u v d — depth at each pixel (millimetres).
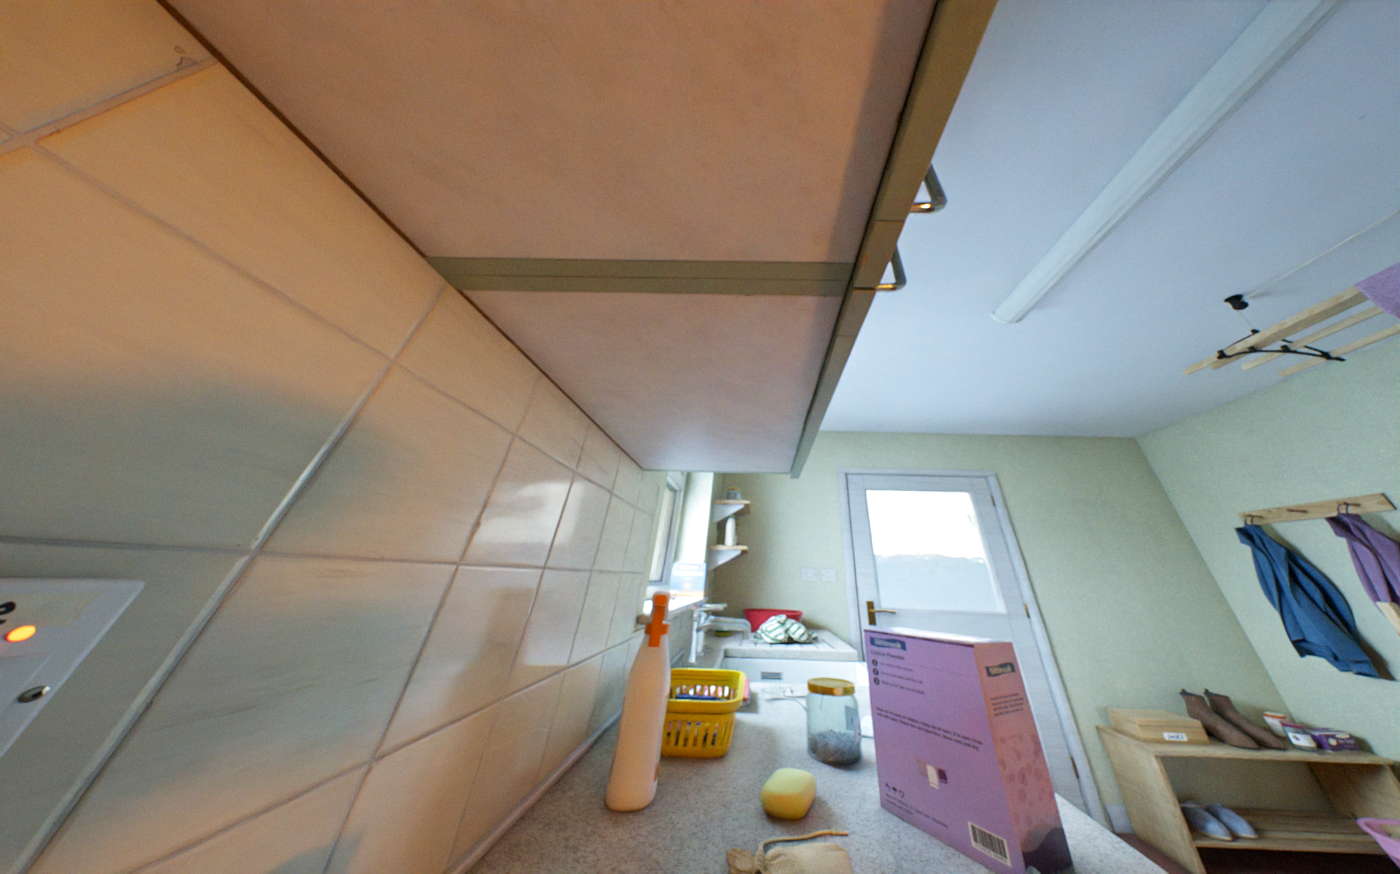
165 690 167
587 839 388
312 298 216
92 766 149
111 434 151
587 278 299
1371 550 1631
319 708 227
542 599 460
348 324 235
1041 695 2007
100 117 146
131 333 155
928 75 166
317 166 216
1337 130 934
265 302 196
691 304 324
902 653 501
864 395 2324
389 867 276
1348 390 1810
